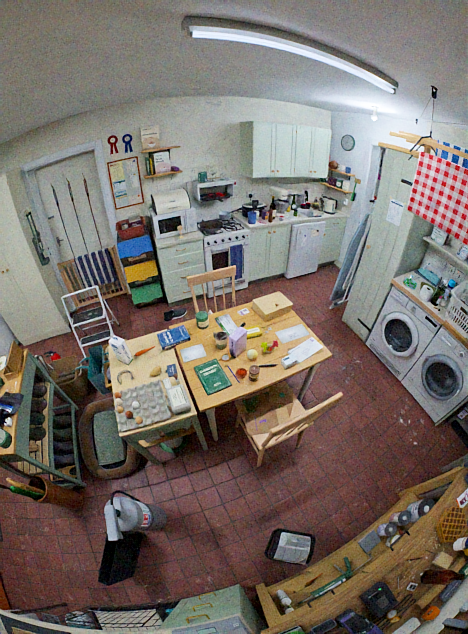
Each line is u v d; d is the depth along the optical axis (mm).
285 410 1484
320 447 1652
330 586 649
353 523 1122
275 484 1453
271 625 326
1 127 884
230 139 2462
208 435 1784
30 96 659
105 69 726
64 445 1537
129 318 2857
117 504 869
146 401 1251
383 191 1664
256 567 957
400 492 1211
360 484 1356
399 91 869
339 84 1138
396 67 546
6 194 1435
